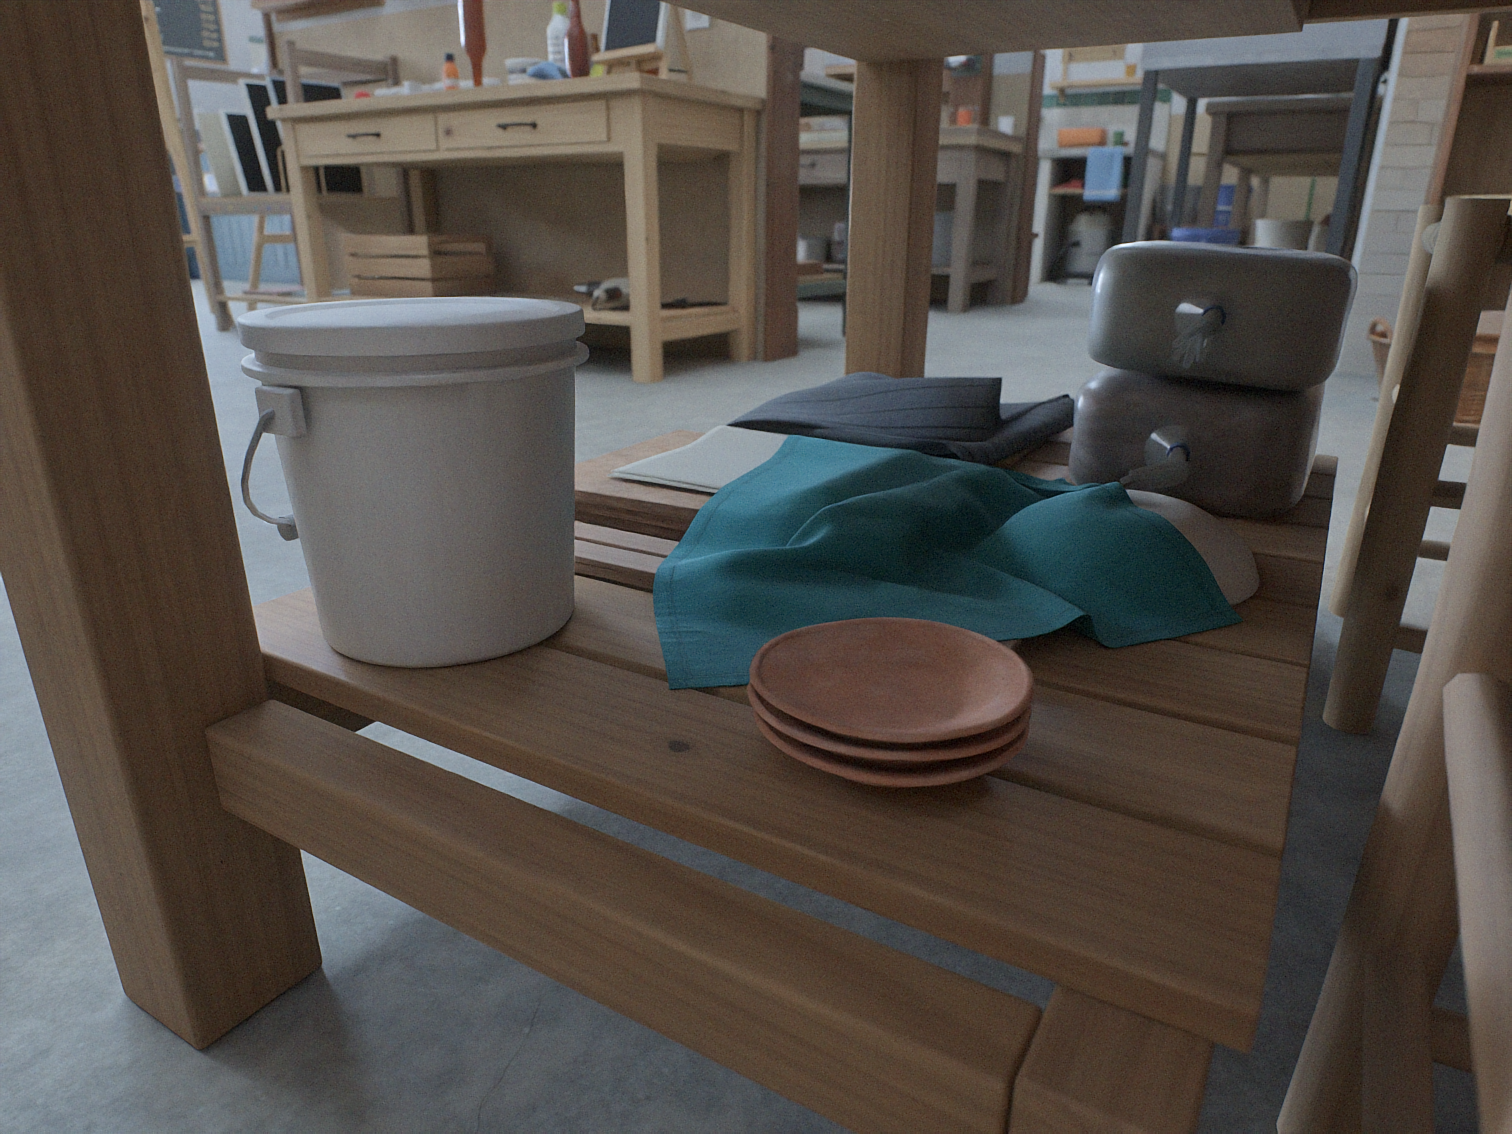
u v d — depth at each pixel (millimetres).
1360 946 418
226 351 3242
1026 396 2473
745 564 588
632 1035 537
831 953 340
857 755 368
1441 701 371
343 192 3551
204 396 458
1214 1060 521
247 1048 525
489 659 511
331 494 463
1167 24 853
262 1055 521
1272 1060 521
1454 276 724
